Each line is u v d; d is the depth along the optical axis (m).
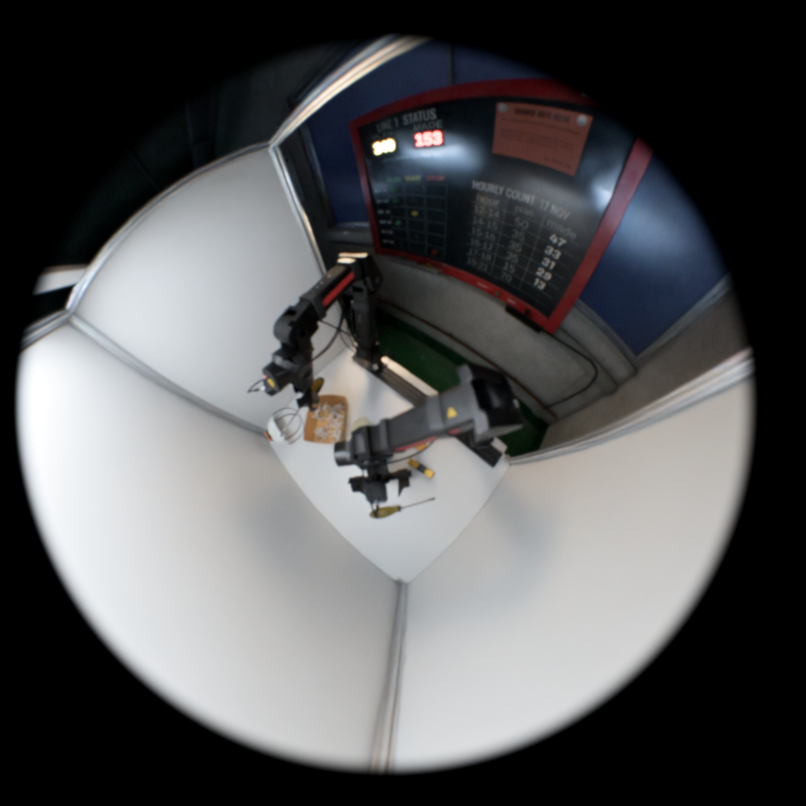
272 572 0.195
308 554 0.319
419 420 0.249
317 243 1.415
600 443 0.172
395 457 0.609
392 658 0.106
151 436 0.145
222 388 0.439
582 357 0.554
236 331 0.384
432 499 0.523
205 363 0.347
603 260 0.202
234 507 0.259
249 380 0.518
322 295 0.307
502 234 0.433
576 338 0.550
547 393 0.955
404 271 1.134
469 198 0.372
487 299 0.861
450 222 0.539
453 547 0.436
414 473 0.581
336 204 0.890
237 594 0.101
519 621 0.074
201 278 0.208
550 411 0.997
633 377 0.308
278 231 0.277
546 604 0.068
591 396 0.632
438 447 0.604
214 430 0.384
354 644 0.124
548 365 0.819
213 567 0.109
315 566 0.295
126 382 0.106
